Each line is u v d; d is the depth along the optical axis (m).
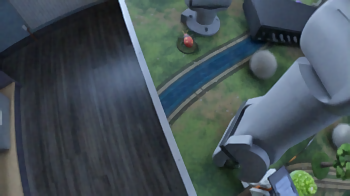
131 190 1.118
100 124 1.251
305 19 0.437
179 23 0.476
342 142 0.348
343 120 0.417
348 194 0.342
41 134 1.177
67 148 1.167
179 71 0.423
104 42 1.498
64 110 1.261
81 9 1.494
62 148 1.163
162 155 1.216
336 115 0.103
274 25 0.407
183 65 0.429
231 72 0.433
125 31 1.553
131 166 1.173
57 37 1.495
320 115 0.111
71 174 1.109
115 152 1.195
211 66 0.434
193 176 0.346
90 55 1.443
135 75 1.406
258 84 0.429
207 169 0.352
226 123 0.388
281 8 0.438
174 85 0.409
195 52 0.445
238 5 0.526
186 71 0.424
